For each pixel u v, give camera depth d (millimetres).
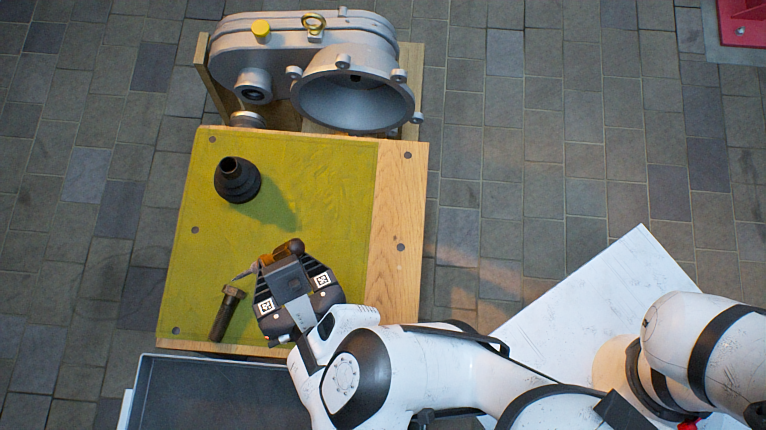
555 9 1950
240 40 1267
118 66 1873
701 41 1914
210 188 1081
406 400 580
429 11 1945
